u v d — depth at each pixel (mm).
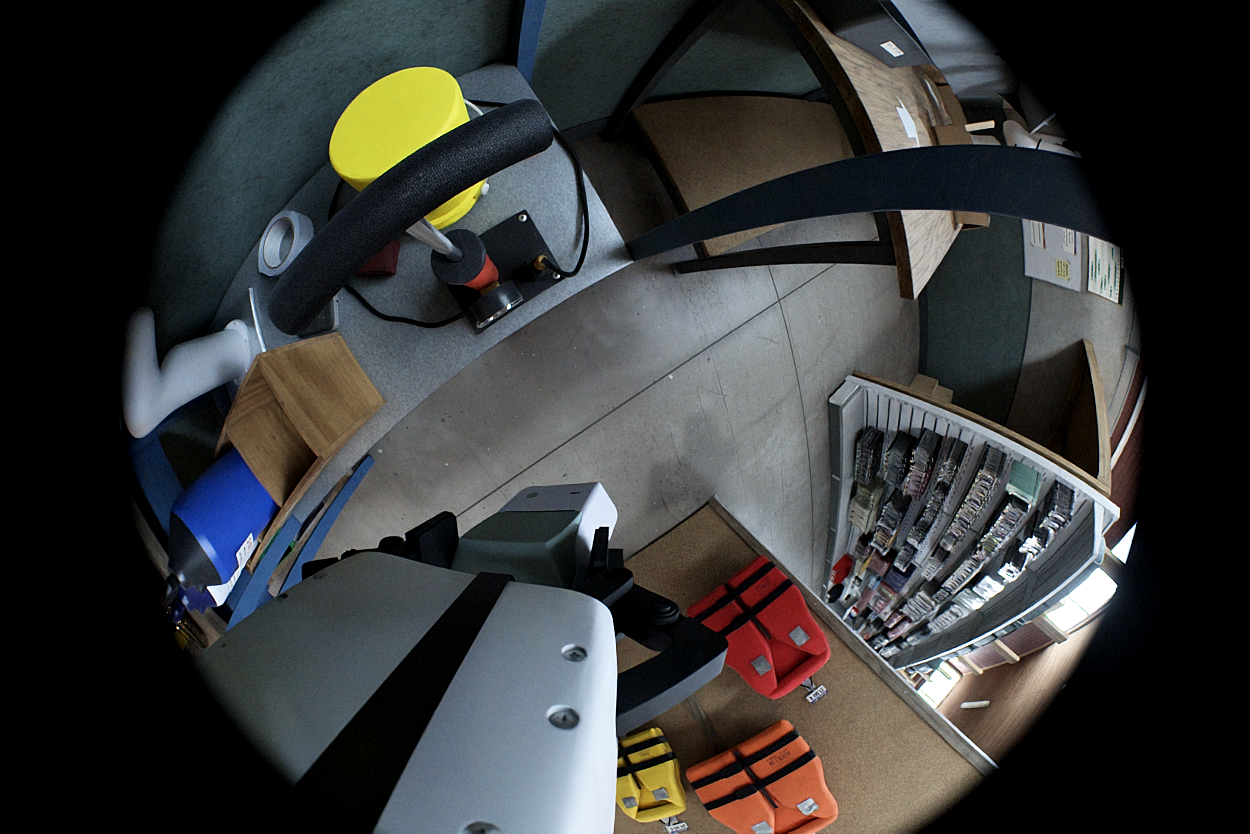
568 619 60
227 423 114
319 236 56
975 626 722
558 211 380
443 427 918
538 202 364
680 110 619
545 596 70
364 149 120
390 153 135
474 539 129
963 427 894
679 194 739
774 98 670
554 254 403
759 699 617
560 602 68
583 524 155
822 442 1803
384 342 345
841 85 167
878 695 392
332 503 536
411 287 337
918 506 1425
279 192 135
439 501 992
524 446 1056
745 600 899
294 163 120
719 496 1545
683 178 716
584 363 1038
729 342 1231
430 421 893
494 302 299
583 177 371
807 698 532
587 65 344
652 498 1367
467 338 398
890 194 90
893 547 1836
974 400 1713
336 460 354
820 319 1411
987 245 913
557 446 1105
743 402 1375
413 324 352
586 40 253
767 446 1559
